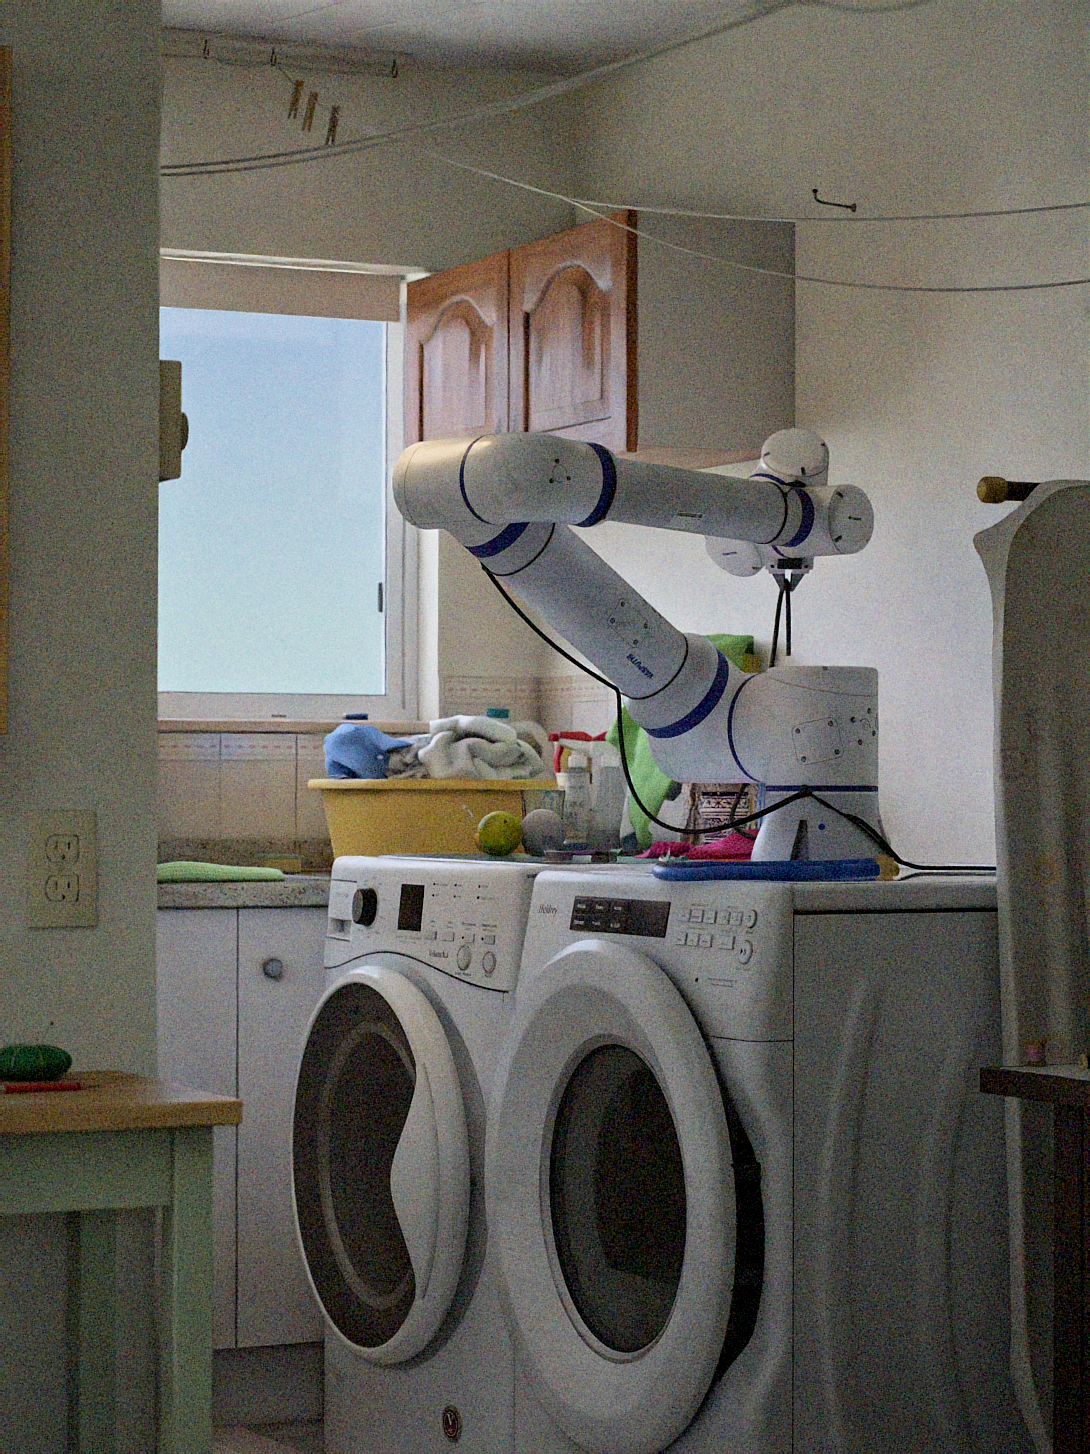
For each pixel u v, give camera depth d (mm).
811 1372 4046
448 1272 4698
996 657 4137
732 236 5606
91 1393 3244
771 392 5633
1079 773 4163
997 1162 4167
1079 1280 3818
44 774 3294
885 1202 4095
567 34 6054
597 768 6289
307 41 5617
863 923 4088
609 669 4693
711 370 5584
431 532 6470
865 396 5450
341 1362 5135
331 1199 5094
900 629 5346
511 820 5206
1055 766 4140
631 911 4345
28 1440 3275
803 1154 4046
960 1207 4142
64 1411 3292
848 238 5503
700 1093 4050
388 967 4986
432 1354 4822
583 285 5673
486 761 5891
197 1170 3008
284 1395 5693
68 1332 3270
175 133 6065
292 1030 5647
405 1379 4883
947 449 5227
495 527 4491
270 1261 5622
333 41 6115
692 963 4177
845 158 5515
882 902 4099
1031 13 5030
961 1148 4144
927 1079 4124
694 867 4208
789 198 5679
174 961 5558
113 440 3331
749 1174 4045
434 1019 4782
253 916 5620
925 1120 4122
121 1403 3317
